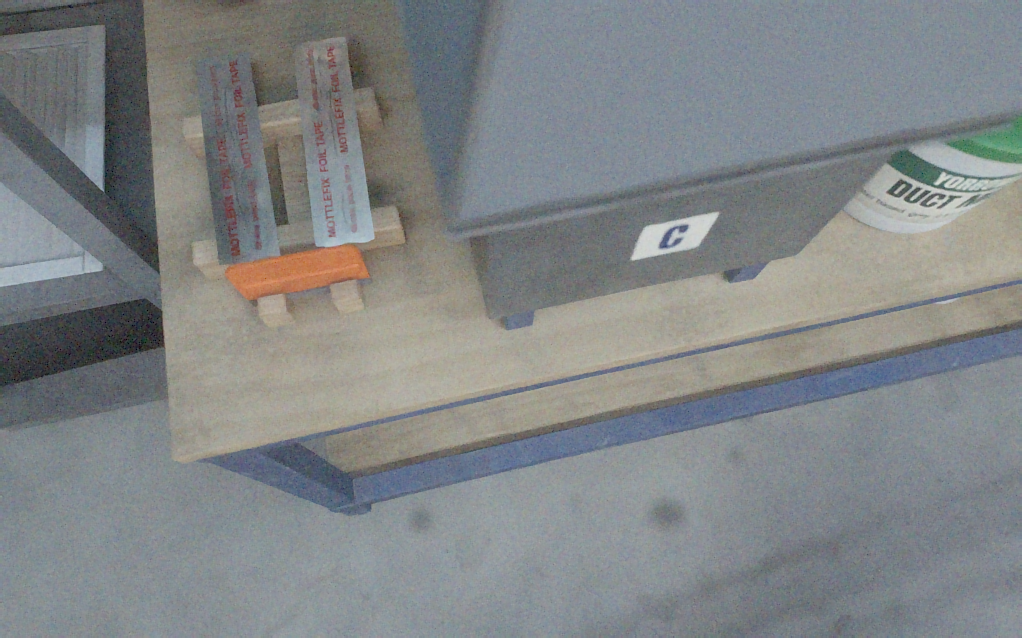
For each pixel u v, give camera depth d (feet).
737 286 1.991
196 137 1.989
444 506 3.983
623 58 0.862
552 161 0.997
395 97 2.178
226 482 3.999
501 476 4.048
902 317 3.825
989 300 3.874
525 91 0.864
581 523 3.972
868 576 3.921
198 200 2.037
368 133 2.131
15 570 3.813
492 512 3.979
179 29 2.242
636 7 0.798
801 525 4.005
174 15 2.260
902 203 1.904
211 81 2.043
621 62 0.867
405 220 2.035
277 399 1.844
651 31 0.836
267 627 3.750
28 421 3.696
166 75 2.181
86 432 4.074
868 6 0.884
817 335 3.777
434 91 1.050
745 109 1.002
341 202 1.919
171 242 1.990
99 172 2.738
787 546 3.964
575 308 1.955
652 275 1.724
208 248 1.865
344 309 1.899
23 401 3.731
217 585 3.814
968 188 1.771
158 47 2.216
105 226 2.208
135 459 4.030
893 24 0.922
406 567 3.869
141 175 2.801
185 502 3.956
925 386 4.306
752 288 1.990
